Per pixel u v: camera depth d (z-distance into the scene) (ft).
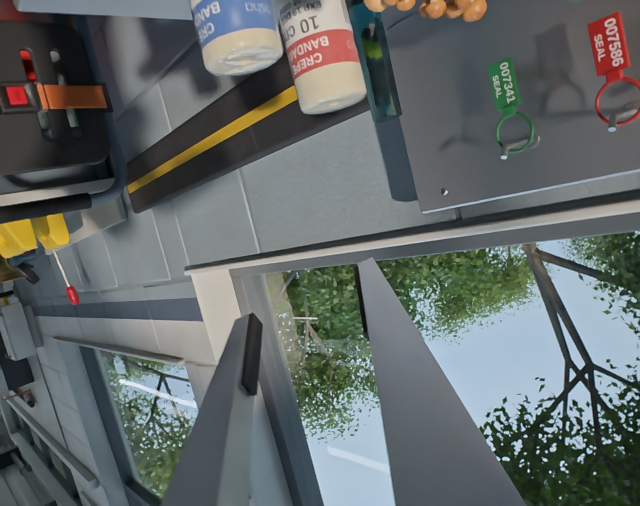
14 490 19.307
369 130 2.216
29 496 18.258
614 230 1.863
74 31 3.289
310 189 2.618
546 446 18.908
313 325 53.718
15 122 3.014
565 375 24.877
